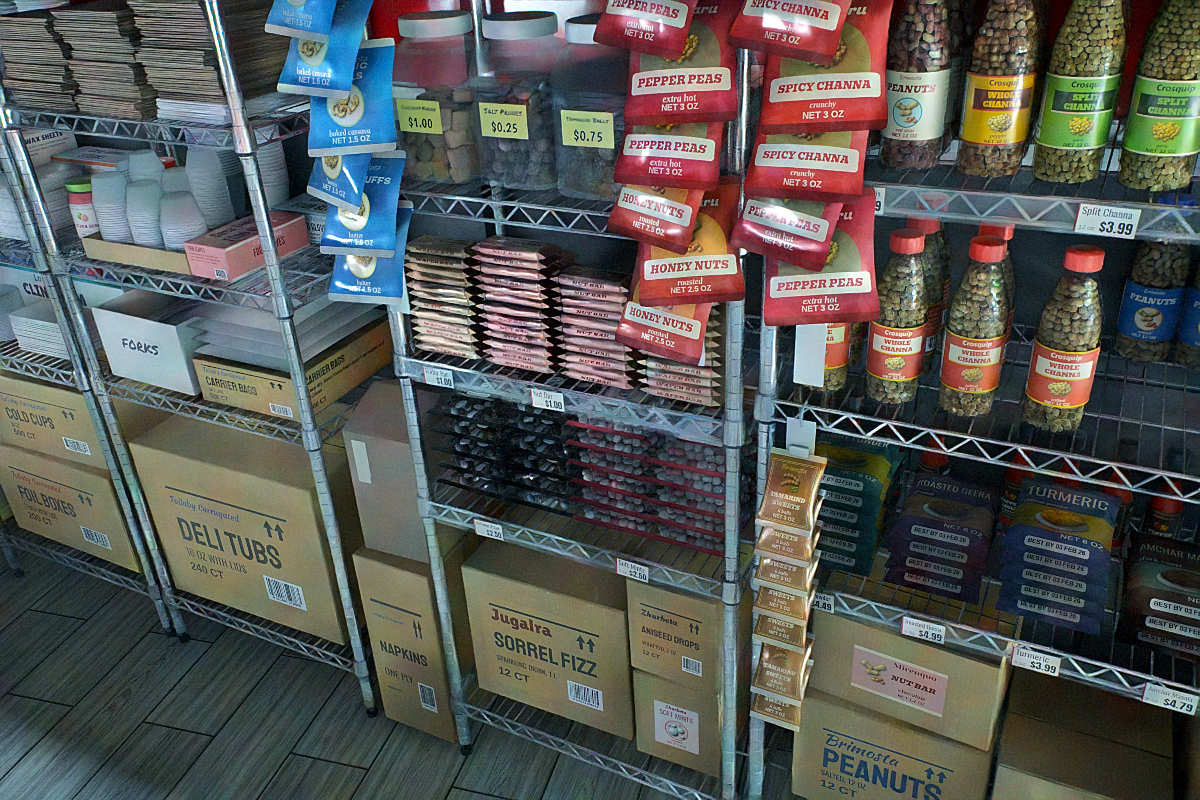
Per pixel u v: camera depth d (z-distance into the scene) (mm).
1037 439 1544
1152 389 1432
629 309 1256
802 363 1239
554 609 1771
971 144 1085
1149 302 1281
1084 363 1135
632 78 1099
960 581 1342
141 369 1993
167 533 2220
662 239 1159
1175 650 1248
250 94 1582
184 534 2187
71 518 2408
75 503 2364
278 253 1649
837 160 1034
